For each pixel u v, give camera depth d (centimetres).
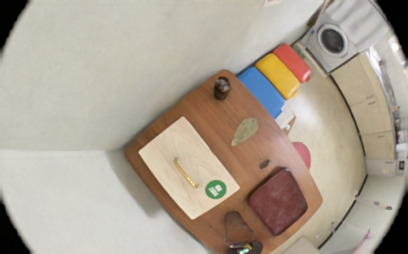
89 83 16.5
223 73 47.4
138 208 33.1
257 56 74.5
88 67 14.1
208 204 30.2
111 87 21.8
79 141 24.2
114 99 25.3
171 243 30.1
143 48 20.0
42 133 11.7
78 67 12.4
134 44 17.8
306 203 36.9
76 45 9.5
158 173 31.7
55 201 10.4
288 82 73.8
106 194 26.2
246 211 40.2
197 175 31.4
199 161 31.8
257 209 39.5
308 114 112.9
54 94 11.0
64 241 6.0
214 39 32.1
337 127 108.7
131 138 49.3
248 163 42.7
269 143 43.3
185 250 31.0
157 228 32.0
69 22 5.9
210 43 32.8
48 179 11.6
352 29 18.7
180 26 20.9
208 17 22.6
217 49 38.2
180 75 38.0
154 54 23.4
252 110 45.1
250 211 40.1
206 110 45.7
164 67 29.5
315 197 38.7
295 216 37.7
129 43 16.8
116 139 40.1
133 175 44.6
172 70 32.9
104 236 15.4
